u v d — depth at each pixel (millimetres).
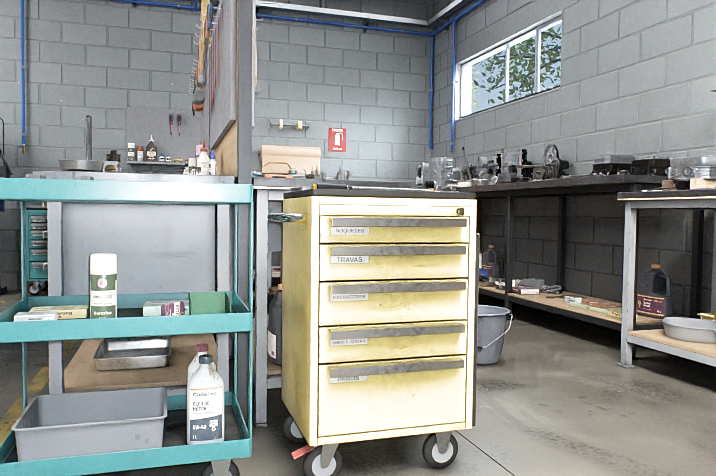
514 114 5205
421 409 1719
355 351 1650
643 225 3785
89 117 3493
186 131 6007
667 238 3601
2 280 5582
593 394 2571
